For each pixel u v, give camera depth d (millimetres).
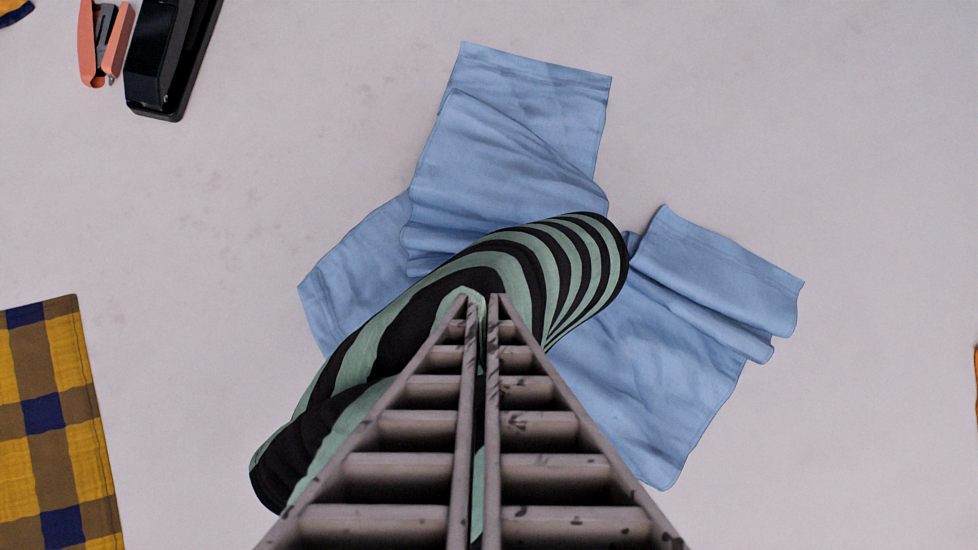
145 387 520
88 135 566
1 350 518
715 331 533
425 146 547
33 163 557
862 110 627
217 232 554
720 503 530
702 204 592
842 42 643
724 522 527
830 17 649
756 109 619
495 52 611
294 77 593
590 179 554
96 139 566
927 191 611
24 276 534
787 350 565
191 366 526
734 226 589
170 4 567
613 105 609
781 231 591
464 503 84
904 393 563
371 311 536
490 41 616
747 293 556
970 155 623
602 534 83
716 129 611
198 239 551
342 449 94
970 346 577
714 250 573
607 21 630
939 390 566
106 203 553
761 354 530
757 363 538
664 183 594
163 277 542
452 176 534
